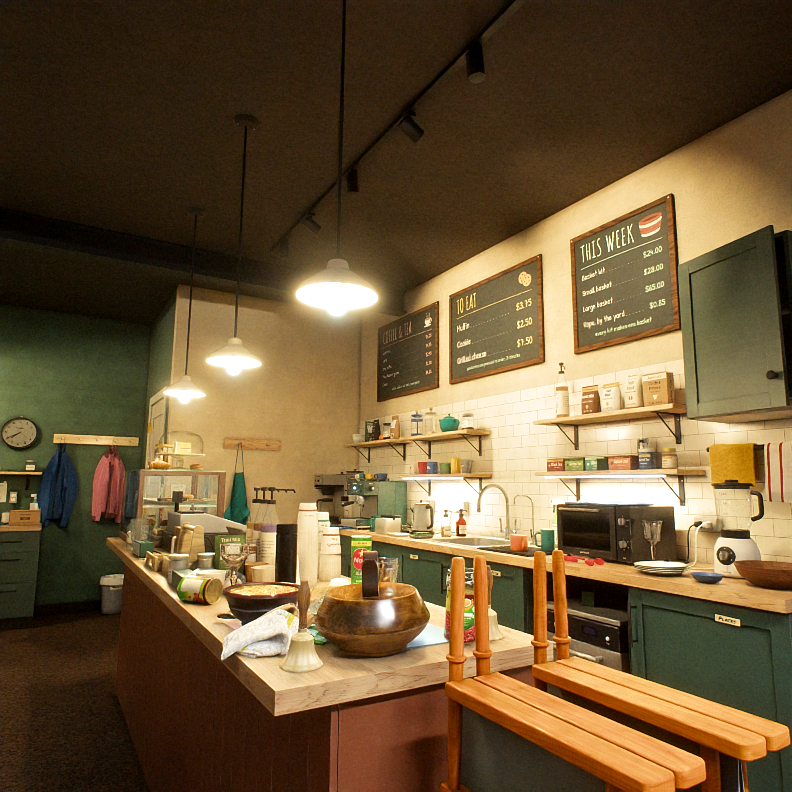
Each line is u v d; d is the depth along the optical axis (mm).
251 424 5287
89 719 3139
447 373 4609
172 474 3215
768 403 2168
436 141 2960
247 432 5260
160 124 2840
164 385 5340
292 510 5387
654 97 2612
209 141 2978
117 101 2672
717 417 2445
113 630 5035
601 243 3369
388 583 1335
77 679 3775
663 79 2496
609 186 3370
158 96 2635
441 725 1161
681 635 2131
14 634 4874
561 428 3532
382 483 4681
